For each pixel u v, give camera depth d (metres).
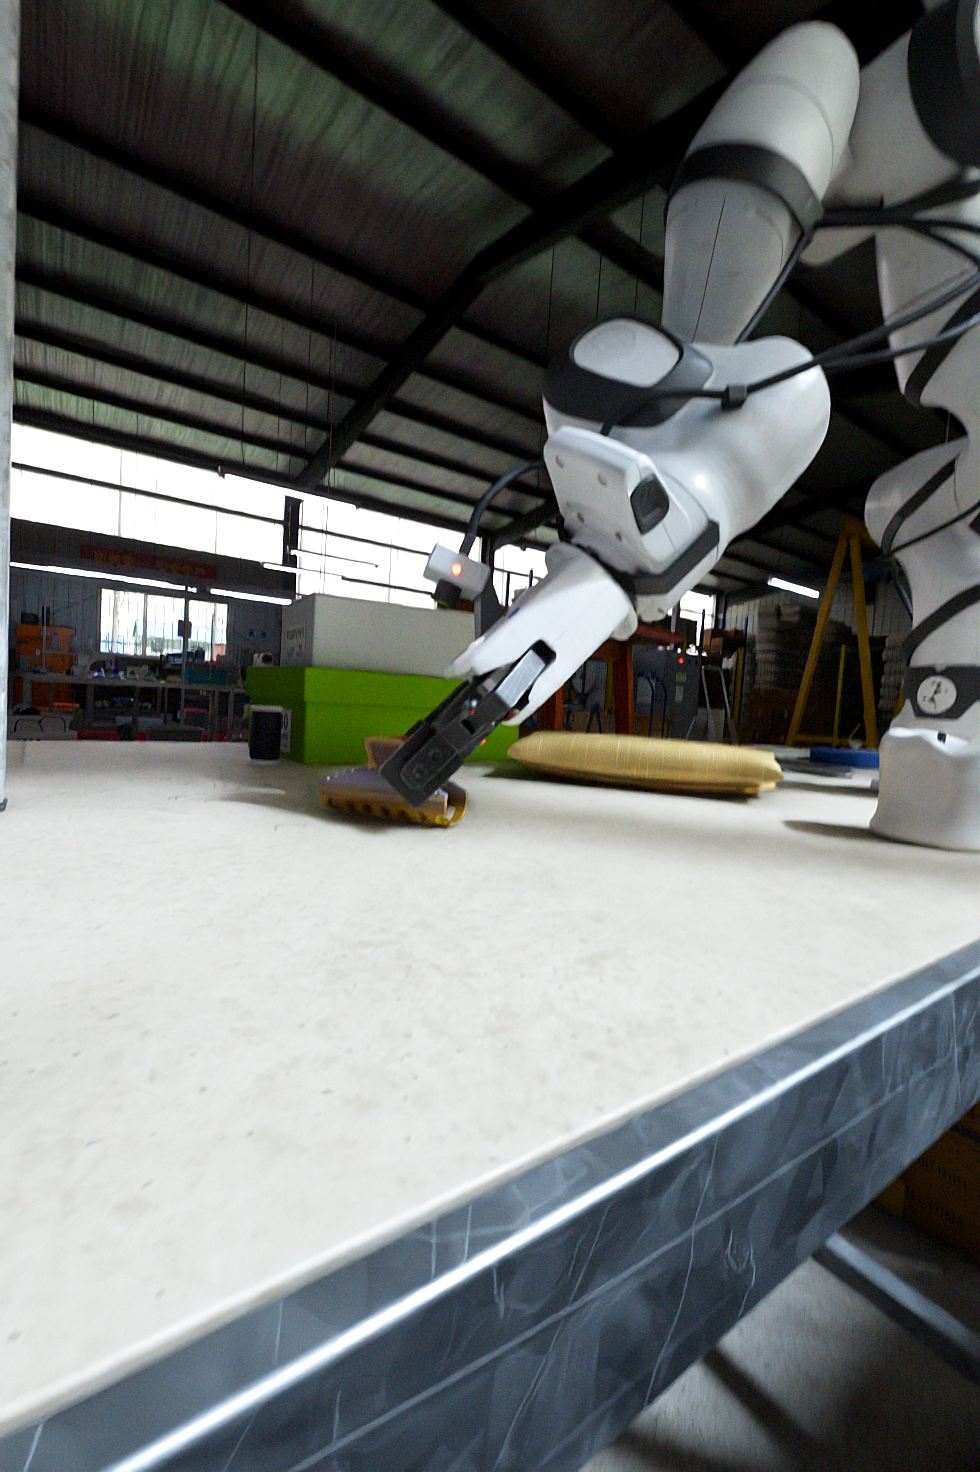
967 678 0.612
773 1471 0.682
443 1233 0.090
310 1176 0.099
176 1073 0.122
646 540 0.341
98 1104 0.112
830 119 0.449
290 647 0.736
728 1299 0.125
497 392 10.740
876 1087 0.160
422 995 0.161
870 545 6.711
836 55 0.455
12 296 0.323
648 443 0.378
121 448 11.961
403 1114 0.115
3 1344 0.071
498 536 16.531
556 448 0.336
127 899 0.216
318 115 6.049
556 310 8.872
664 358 0.374
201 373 10.045
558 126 5.734
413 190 6.918
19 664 9.334
